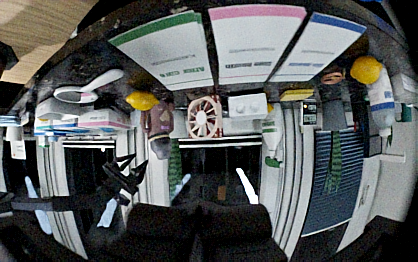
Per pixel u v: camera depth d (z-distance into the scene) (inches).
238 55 6.75
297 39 4.37
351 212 11.56
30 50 9.17
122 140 32.85
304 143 20.02
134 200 32.43
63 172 34.13
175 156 22.82
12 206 6.86
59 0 5.37
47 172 34.09
